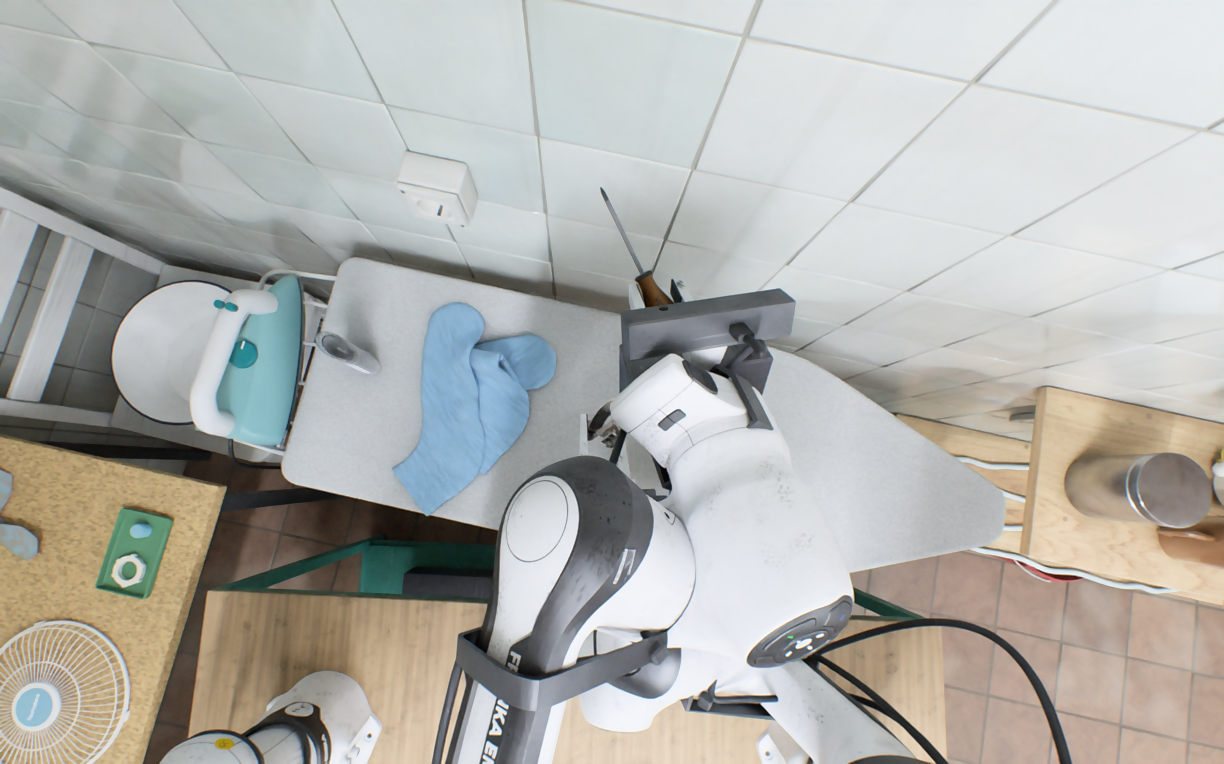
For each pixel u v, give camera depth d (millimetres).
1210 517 765
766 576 292
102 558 906
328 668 857
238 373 761
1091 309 587
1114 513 761
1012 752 1578
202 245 1144
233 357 757
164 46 490
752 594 293
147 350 1204
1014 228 477
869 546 791
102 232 1225
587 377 821
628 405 363
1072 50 306
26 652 886
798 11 319
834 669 467
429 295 837
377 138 564
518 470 802
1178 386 740
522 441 808
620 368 450
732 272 696
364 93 493
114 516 916
